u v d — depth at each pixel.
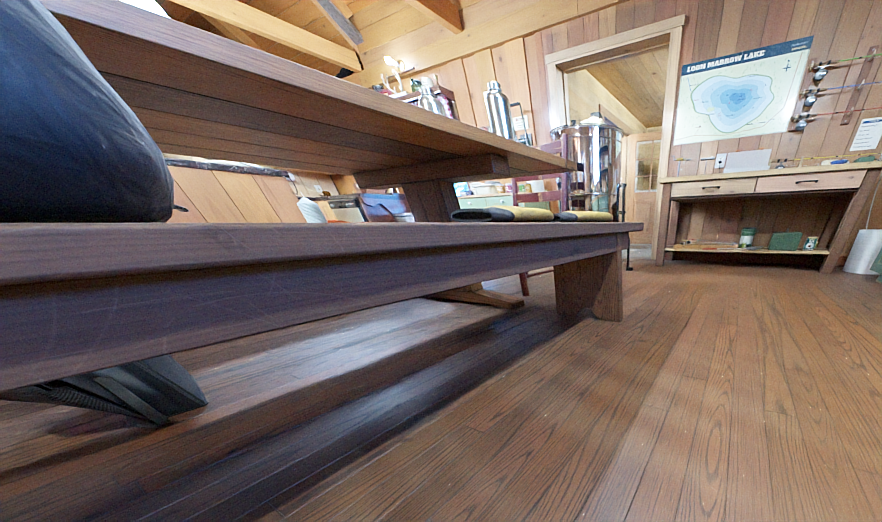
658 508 0.361
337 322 1.088
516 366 0.729
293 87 0.450
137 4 1.458
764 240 2.385
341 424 0.523
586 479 0.403
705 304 1.257
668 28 1.928
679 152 2.296
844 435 0.479
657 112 4.088
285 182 1.961
